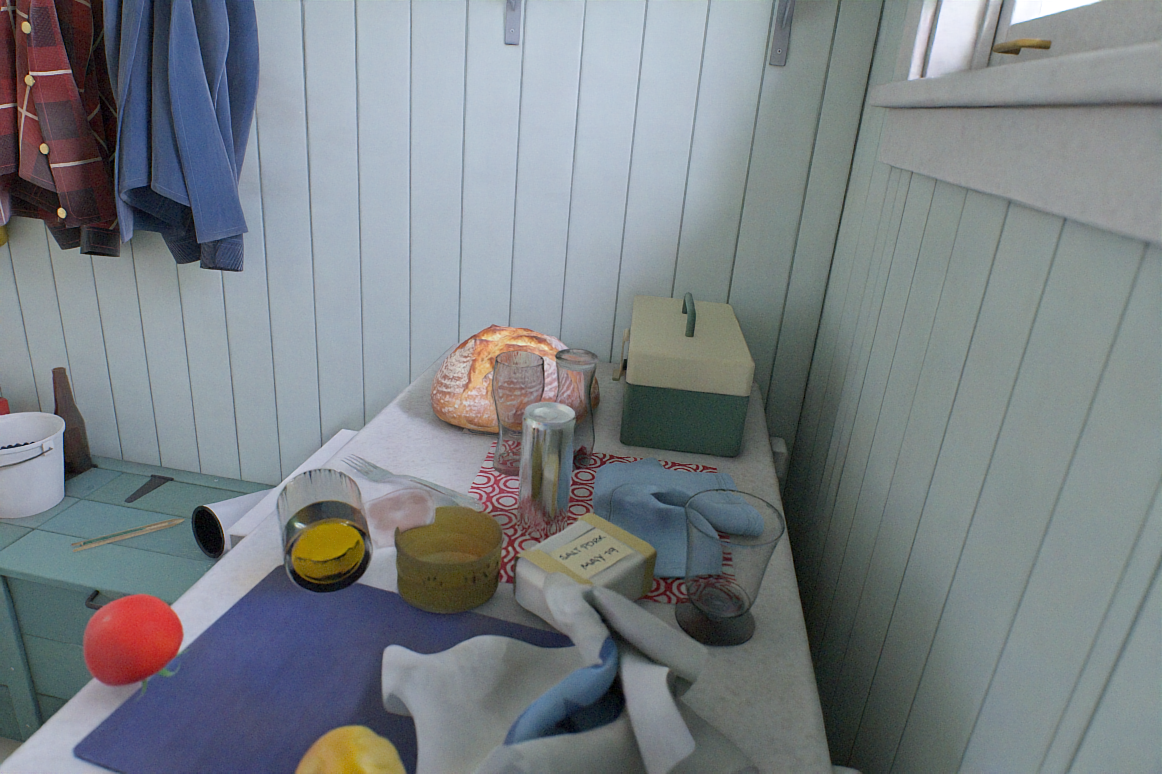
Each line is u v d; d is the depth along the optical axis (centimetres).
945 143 67.5
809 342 125.6
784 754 51.7
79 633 127.3
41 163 118.7
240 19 119.7
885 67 100.6
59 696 134.3
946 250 67.9
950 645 55.3
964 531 55.9
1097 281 42.1
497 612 63.7
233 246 126.7
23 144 118.0
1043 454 45.6
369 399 143.8
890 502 74.3
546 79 118.1
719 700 56.1
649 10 112.2
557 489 72.3
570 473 73.3
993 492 51.7
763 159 116.8
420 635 59.7
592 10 113.5
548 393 95.5
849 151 114.3
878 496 78.7
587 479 87.3
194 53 112.9
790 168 116.6
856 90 111.2
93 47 126.6
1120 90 35.8
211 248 126.2
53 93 116.9
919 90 70.4
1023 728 43.3
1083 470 40.9
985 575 51.2
